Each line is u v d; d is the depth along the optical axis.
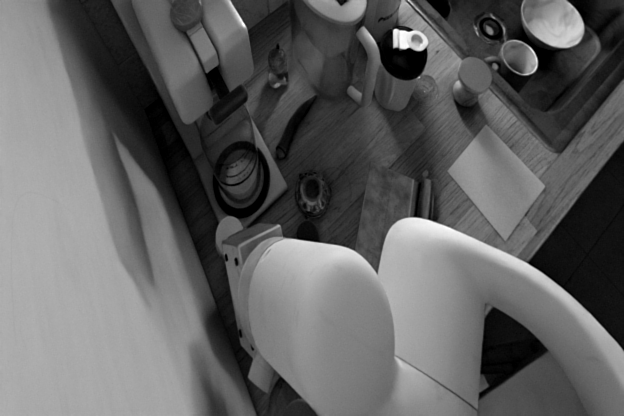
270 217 0.712
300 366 0.220
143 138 0.656
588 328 0.227
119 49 0.713
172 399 0.264
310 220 0.702
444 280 0.259
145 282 0.317
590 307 1.311
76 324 0.182
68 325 0.175
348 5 0.627
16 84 0.233
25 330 0.145
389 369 0.230
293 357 0.225
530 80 0.968
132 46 0.729
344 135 0.775
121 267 0.277
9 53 0.243
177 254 0.508
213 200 0.721
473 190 0.696
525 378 0.682
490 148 0.730
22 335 0.142
